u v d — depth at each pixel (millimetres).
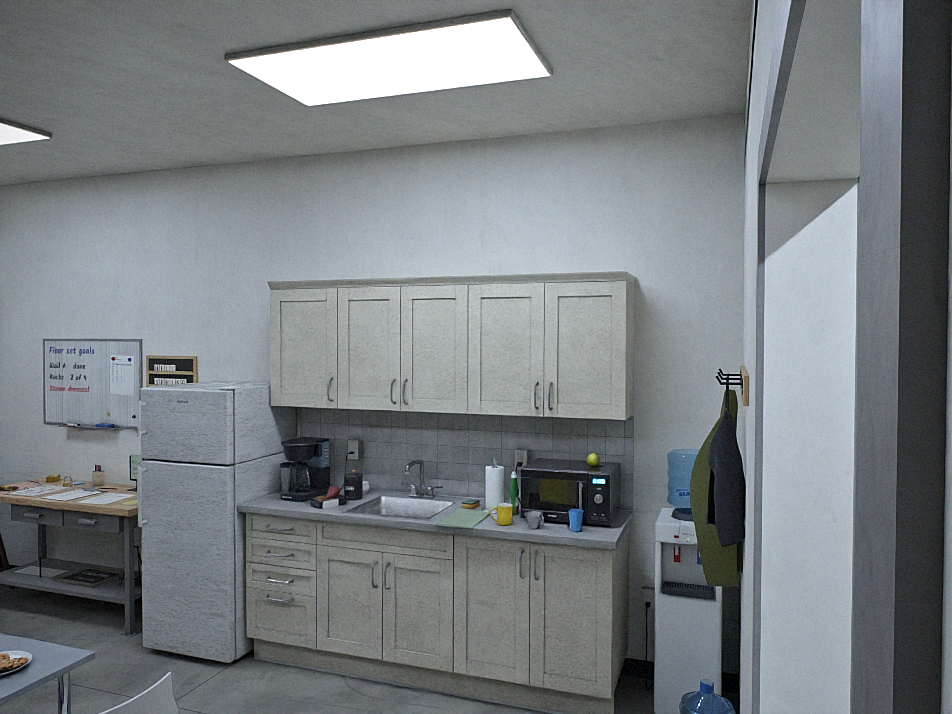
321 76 3054
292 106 3540
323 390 4131
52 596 5054
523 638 3474
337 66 2941
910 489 202
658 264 3792
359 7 2477
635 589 3865
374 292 3999
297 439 4231
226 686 3758
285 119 3752
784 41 675
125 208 5000
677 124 3745
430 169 4220
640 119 3739
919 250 200
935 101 198
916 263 201
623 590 3681
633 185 3827
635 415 3847
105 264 5070
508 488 4086
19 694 2249
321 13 2523
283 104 3510
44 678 2331
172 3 2448
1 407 5445
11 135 3949
